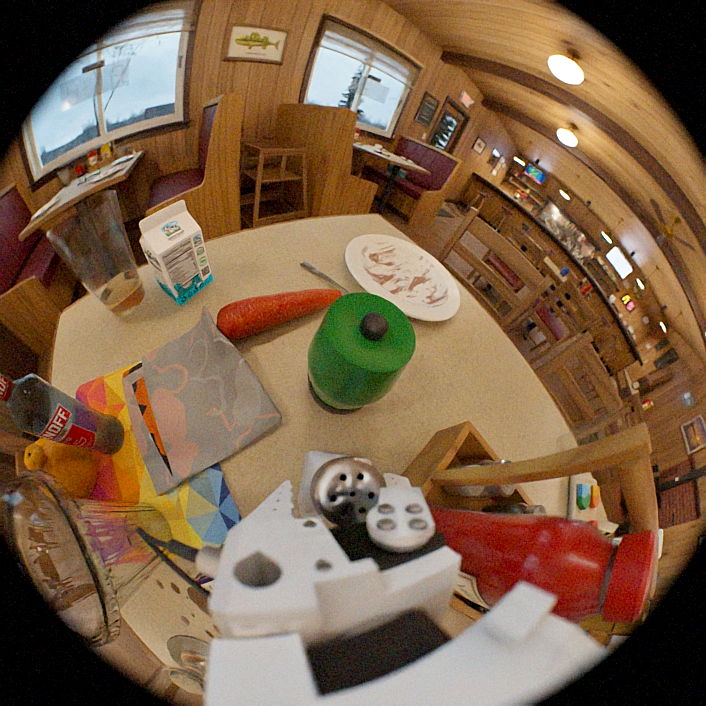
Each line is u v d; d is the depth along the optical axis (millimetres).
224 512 124
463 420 238
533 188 4174
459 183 3915
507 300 641
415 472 166
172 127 745
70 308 139
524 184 4337
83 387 114
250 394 178
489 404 264
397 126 1909
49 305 390
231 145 698
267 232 330
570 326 1108
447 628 86
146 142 688
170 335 189
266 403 176
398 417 219
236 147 725
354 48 755
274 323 216
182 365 172
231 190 930
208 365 182
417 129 2127
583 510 181
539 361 1767
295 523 52
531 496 198
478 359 306
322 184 1319
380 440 200
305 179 1254
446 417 234
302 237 345
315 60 815
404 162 1622
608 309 2652
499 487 116
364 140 1881
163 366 164
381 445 198
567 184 2908
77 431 62
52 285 407
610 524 144
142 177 906
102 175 380
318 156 1193
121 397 133
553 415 300
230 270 262
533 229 3561
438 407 239
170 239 152
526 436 253
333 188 1376
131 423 126
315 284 289
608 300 2457
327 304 255
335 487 88
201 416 156
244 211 1671
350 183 1417
